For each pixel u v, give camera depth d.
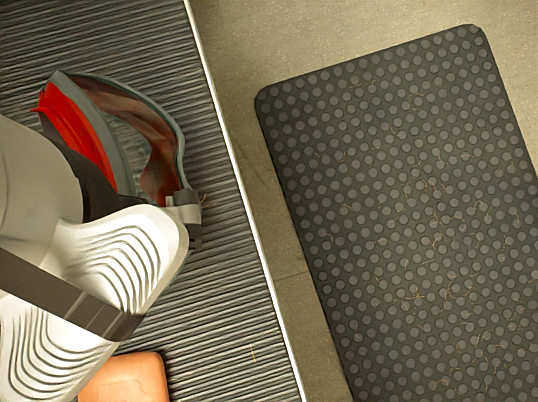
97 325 0.234
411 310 1.353
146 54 0.520
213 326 0.507
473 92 1.400
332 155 1.368
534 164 1.405
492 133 1.395
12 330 0.240
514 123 1.400
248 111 1.373
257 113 1.365
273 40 1.389
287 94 1.372
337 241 1.354
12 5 0.516
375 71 1.389
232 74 1.377
